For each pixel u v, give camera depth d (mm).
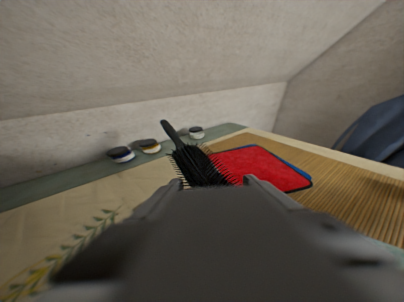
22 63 203
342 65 578
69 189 299
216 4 234
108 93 326
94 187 296
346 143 683
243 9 263
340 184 235
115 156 357
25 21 165
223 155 356
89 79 271
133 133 456
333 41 544
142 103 413
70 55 218
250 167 297
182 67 343
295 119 884
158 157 403
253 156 338
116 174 335
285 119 945
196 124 592
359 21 479
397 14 421
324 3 332
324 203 204
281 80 730
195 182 130
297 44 458
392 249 122
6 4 148
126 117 412
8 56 189
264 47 401
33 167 358
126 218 59
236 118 730
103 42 219
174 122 521
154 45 259
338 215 185
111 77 287
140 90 361
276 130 1063
